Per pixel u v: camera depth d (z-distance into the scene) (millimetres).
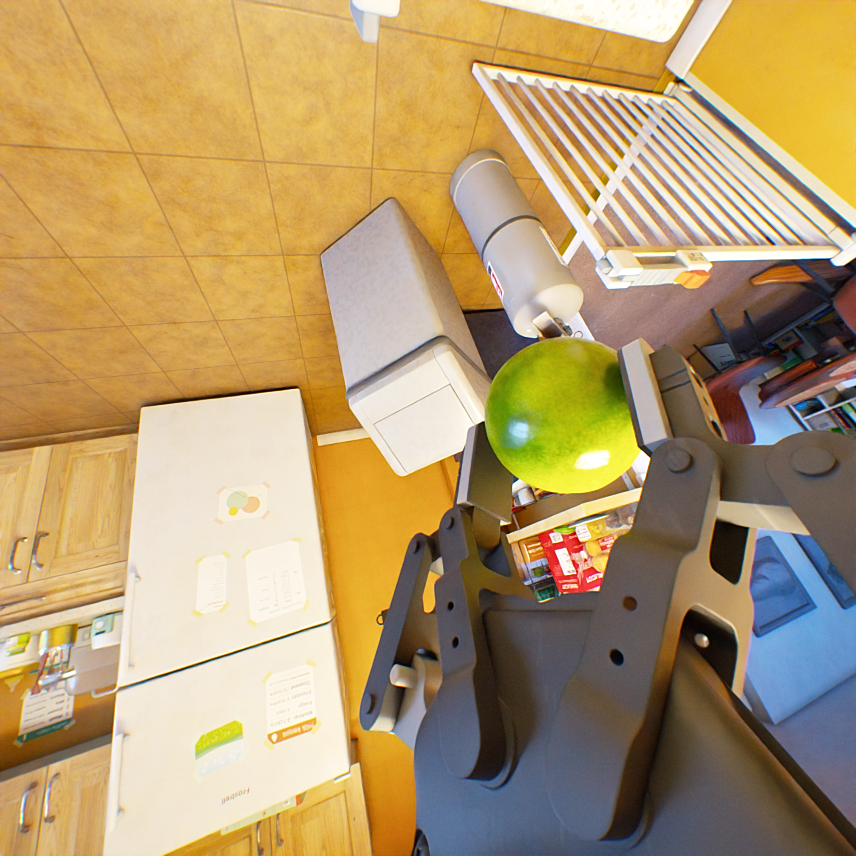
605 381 102
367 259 1119
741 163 945
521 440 109
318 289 1406
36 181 875
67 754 1490
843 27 706
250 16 733
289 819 1454
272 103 865
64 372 1431
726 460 70
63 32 687
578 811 51
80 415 1689
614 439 101
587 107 918
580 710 57
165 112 828
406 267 1023
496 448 123
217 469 1628
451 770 69
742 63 865
